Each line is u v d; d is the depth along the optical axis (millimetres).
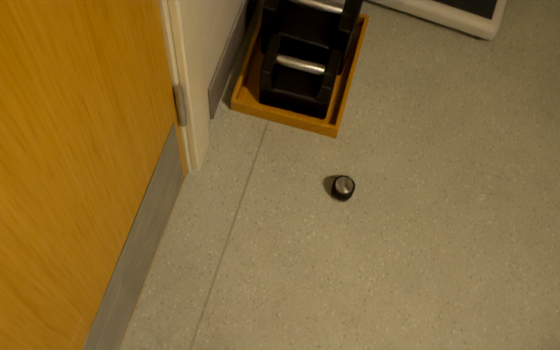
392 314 1157
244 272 1172
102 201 807
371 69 1337
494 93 1329
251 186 1232
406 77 1333
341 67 1290
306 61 1204
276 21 1228
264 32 1265
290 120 1261
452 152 1277
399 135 1285
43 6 531
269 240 1196
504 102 1323
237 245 1189
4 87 507
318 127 1256
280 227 1206
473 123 1302
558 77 1350
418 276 1184
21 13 501
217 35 1143
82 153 700
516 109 1318
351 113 1298
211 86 1191
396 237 1209
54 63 578
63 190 678
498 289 1182
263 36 1277
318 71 1201
